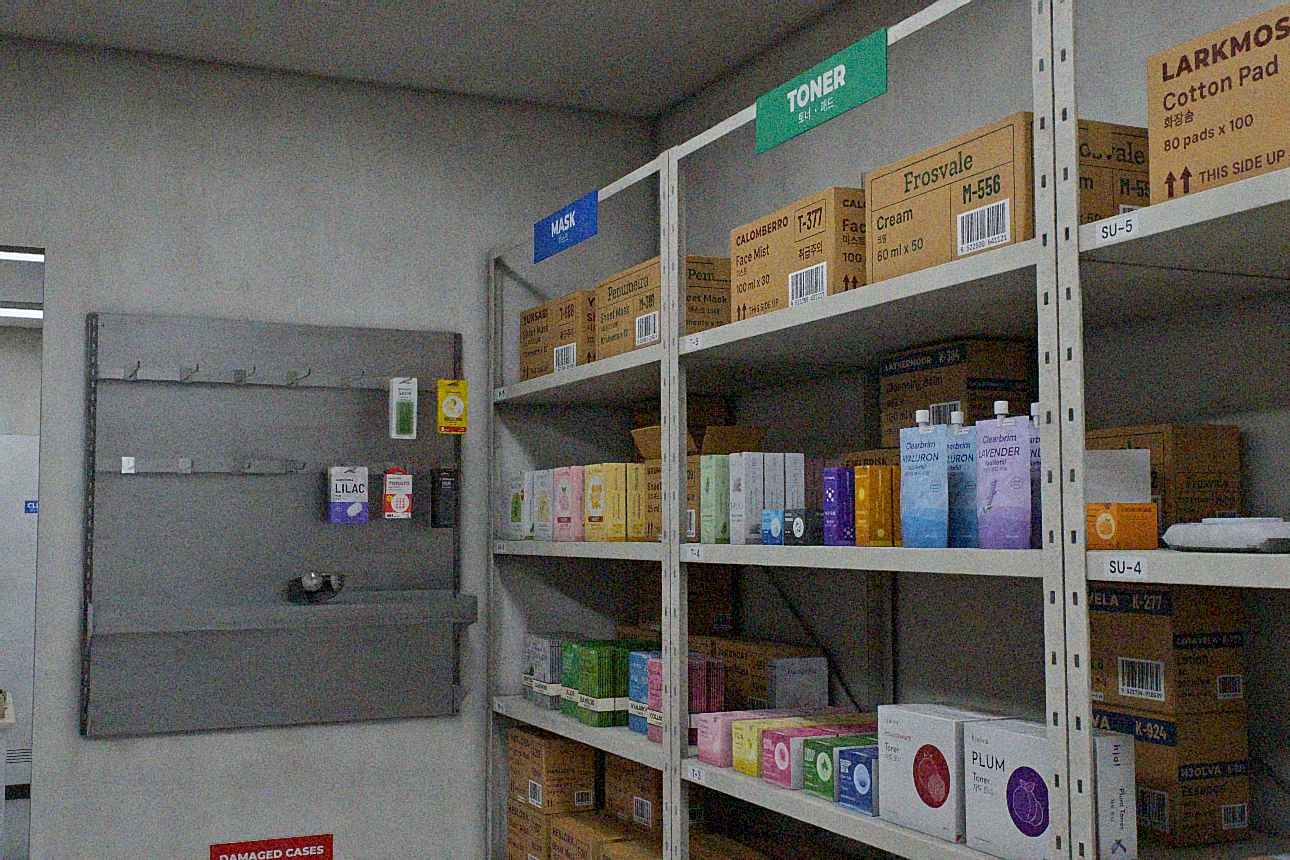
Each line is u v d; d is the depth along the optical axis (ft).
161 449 11.436
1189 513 6.817
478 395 12.626
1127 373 7.814
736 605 11.810
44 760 11.013
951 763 6.623
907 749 6.940
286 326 11.903
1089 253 5.812
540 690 11.638
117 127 11.516
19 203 11.182
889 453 8.912
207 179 11.780
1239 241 5.583
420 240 12.495
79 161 11.382
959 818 6.596
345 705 11.912
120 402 11.331
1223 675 6.665
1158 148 5.670
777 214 8.454
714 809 12.077
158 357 11.470
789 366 9.821
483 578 12.542
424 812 12.201
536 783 11.576
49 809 11.007
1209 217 5.189
